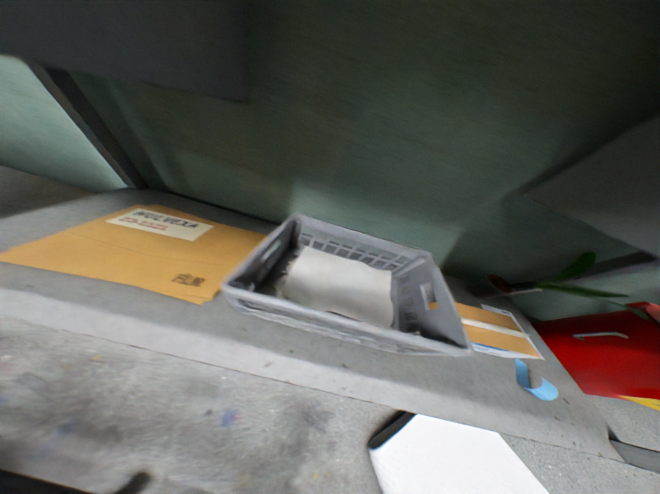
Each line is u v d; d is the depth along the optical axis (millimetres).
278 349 308
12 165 696
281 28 265
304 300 353
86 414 304
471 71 262
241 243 473
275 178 493
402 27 242
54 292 286
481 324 382
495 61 250
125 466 277
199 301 330
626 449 320
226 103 363
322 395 412
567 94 262
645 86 242
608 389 458
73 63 121
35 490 211
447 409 306
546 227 448
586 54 231
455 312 288
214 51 200
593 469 441
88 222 396
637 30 210
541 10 212
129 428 305
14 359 331
